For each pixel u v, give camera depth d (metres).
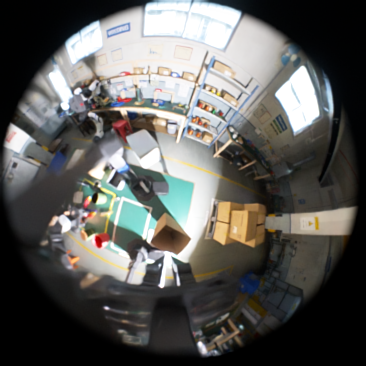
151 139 1.061
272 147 1.231
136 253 0.283
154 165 1.377
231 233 0.801
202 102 0.982
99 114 1.124
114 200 0.418
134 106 0.859
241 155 1.998
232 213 0.944
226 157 1.849
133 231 0.391
